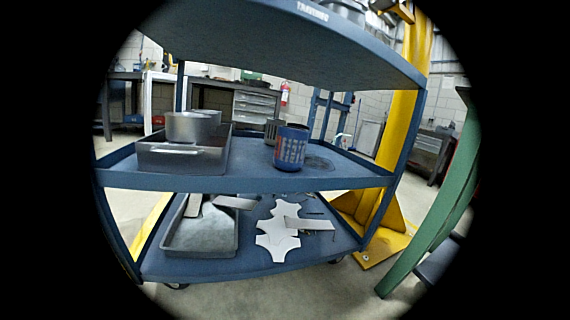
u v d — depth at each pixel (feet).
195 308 1.117
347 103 7.741
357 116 10.811
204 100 7.419
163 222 1.624
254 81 6.038
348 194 3.165
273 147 2.160
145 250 1.157
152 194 2.636
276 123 2.077
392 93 10.251
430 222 1.161
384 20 8.937
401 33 8.890
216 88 7.330
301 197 2.934
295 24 0.761
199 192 0.832
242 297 1.377
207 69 6.850
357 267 1.970
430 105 7.584
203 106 7.501
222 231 1.758
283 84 8.495
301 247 1.759
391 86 1.470
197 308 1.124
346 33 0.785
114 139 4.863
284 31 0.866
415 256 1.224
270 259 1.524
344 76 1.600
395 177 1.467
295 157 1.300
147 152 0.831
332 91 2.655
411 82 1.156
